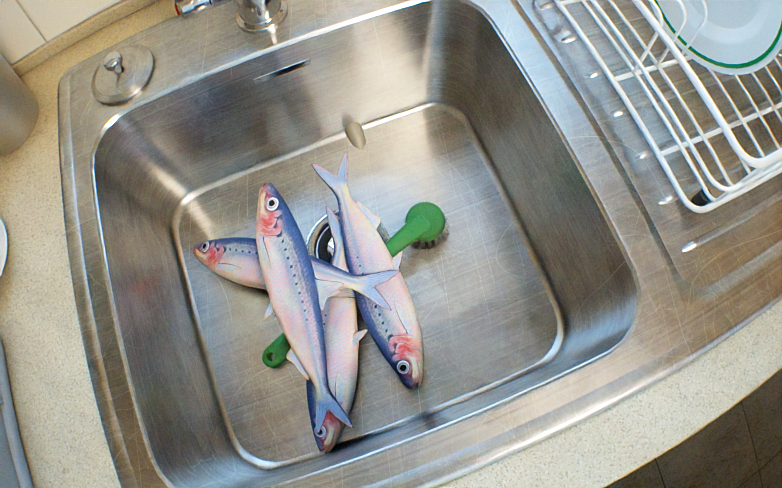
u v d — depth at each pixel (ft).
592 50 1.472
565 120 1.470
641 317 1.276
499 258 1.936
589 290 1.595
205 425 1.632
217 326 1.912
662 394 1.213
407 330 1.685
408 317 1.695
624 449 1.177
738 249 1.333
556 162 1.540
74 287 1.386
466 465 1.185
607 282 1.469
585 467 1.172
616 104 1.504
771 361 1.205
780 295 1.252
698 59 1.397
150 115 1.646
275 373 1.846
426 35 1.803
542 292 1.885
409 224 1.866
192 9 1.473
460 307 1.886
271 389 1.828
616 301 1.432
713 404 1.189
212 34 1.652
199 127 1.795
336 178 1.852
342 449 1.687
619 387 1.218
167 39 1.663
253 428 1.785
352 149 2.114
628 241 1.343
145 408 1.310
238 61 1.611
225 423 1.785
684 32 1.417
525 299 1.881
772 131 1.453
